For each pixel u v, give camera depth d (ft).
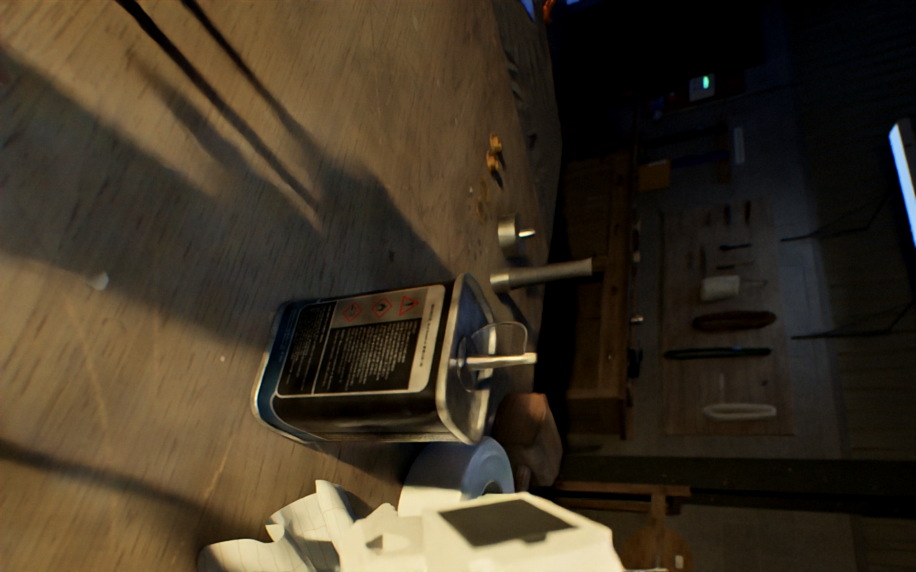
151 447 0.502
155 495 0.508
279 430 0.664
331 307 0.630
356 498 0.876
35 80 0.398
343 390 0.568
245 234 0.613
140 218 0.484
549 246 2.614
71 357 0.429
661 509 7.840
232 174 0.591
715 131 12.822
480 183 1.485
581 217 10.688
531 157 2.135
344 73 0.803
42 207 0.405
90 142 0.438
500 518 0.290
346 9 0.803
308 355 0.614
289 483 0.704
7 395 0.386
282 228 0.675
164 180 0.507
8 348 0.386
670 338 11.124
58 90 0.413
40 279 0.405
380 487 0.957
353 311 0.610
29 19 0.393
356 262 0.853
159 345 0.507
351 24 0.818
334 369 0.586
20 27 0.387
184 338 0.535
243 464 0.621
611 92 16.273
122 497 0.475
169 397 0.520
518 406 1.678
